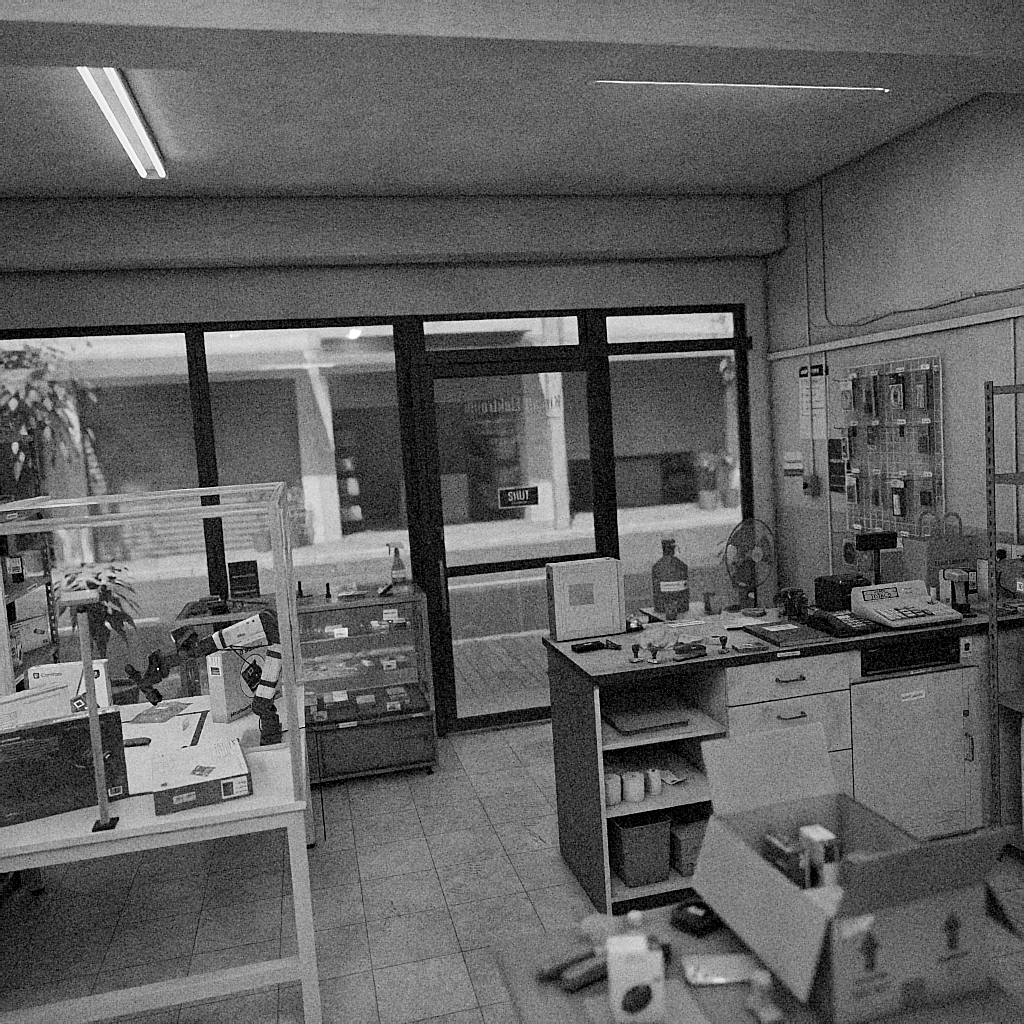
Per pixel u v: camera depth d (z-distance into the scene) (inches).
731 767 71.58
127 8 77.48
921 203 160.34
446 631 199.09
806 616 136.62
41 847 93.89
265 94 124.94
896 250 167.94
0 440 151.60
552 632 137.45
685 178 183.48
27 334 178.30
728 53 92.46
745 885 63.72
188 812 99.02
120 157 147.33
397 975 112.72
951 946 57.78
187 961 118.90
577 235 191.95
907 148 162.66
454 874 137.53
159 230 172.19
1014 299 141.70
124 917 131.28
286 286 188.45
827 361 192.63
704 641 130.33
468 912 126.39
